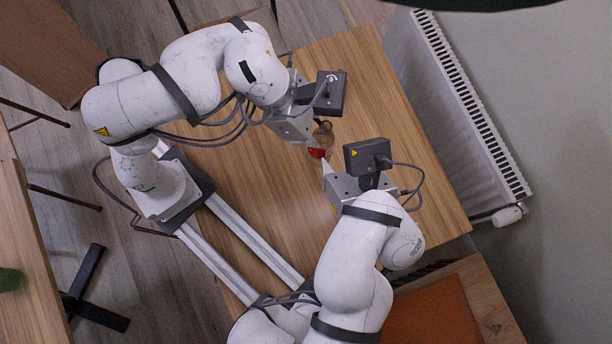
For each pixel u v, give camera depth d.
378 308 0.523
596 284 1.105
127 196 1.905
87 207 1.796
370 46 1.257
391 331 1.312
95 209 1.847
